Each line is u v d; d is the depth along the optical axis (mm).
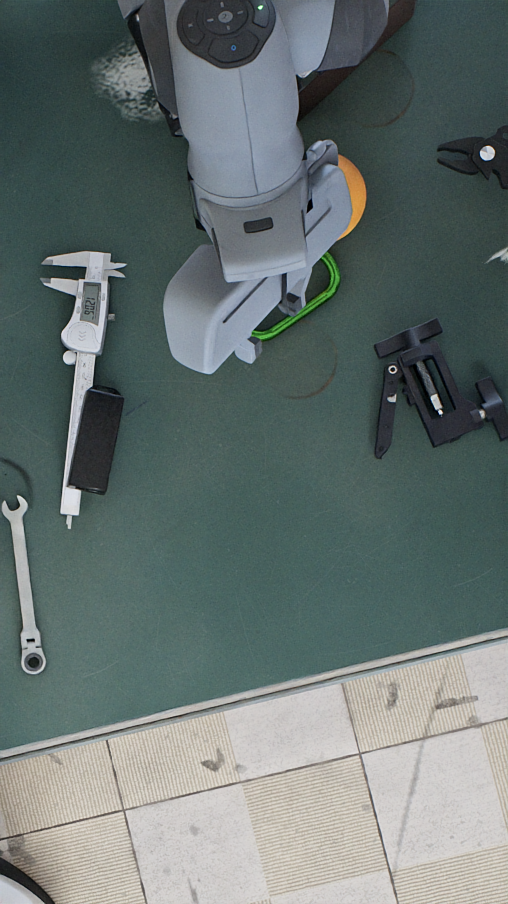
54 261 1763
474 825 2494
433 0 1751
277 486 1739
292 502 1737
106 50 1776
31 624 1747
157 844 2531
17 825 2549
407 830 2502
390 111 1749
